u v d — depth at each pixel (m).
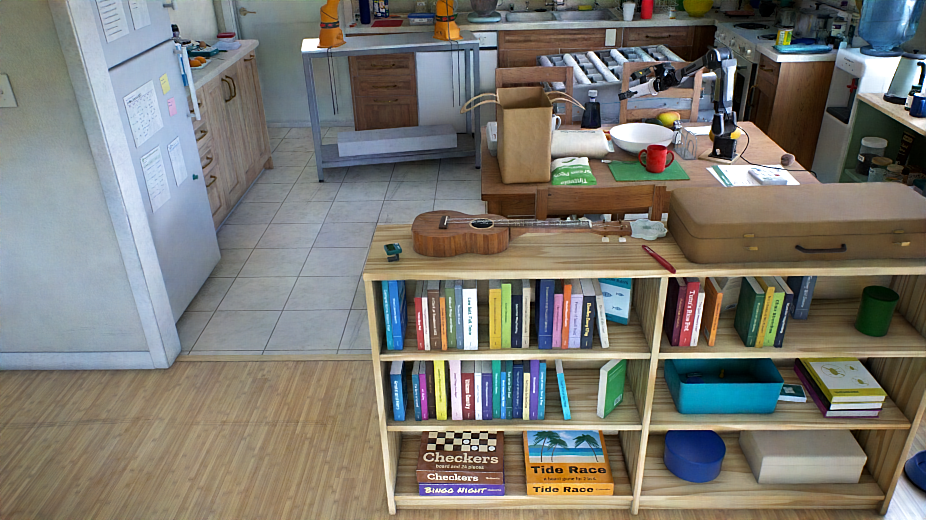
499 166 2.877
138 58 2.897
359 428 2.620
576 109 4.022
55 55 2.374
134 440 2.596
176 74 3.249
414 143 4.886
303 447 2.539
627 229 1.874
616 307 2.050
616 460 2.331
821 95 3.965
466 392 2.049
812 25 4.176
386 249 1.858
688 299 1.885
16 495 2.372
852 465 2.179
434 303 1.905
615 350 1.950
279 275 3.681
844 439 2.230
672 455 2.242
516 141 2.658
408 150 4.902
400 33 5.014
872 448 2.238
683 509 2.243
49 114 2.473
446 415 2.092
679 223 1.891
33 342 2.947
